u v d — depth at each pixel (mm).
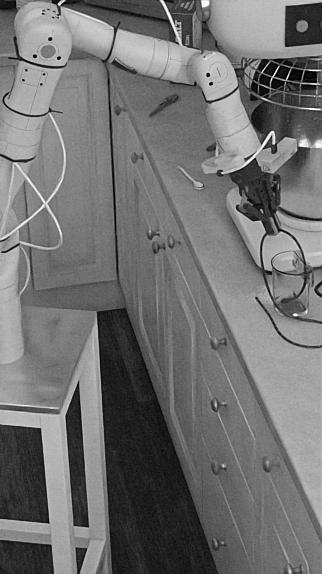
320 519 2144
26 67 2317
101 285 4299
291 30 2512
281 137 2907
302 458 2271
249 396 2627
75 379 2707
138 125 3380
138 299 3910
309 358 2515
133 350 4159
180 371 3368
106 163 4054
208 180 3121
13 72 3857
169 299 3410
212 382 2977
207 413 3083
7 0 4057
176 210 3010
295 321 2620
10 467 3701
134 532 3471
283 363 2503
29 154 2439
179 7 3514
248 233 2813
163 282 3443
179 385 3410
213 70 2413
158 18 3990
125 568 3361
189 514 3523
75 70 3880
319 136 2921
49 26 2279
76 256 4200
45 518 3524
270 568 2644
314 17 2508
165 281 3411
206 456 3166
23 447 3773
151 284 3641
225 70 2422
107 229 4172
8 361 2701
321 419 2359
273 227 2568
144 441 3783
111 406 3922
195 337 3106
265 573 2734
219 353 2859
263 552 2708
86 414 2958
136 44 2379
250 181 2520
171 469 3678
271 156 2450
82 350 2744
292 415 2371
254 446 2643
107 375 4052
